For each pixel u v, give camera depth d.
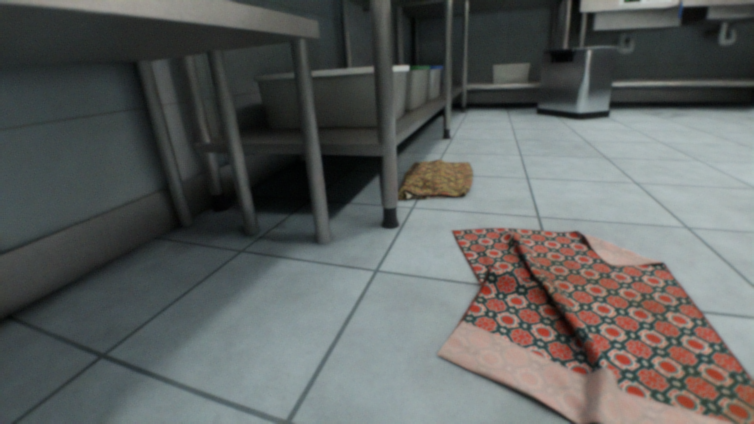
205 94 0.914
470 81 3.139
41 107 0.562
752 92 2.439
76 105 0.616
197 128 0.833
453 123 2.099
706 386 0.333
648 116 2.001
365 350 0.426
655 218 0.713
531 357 0.392
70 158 0.613
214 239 0.756
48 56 0.459
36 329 0.489
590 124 1.829
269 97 1.186
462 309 0.487
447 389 0.364
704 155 1.146
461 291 0.527
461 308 0.489
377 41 0.613
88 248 0.646
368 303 0.515
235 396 0.371
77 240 0.627
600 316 0.447
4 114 0.514
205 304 0.533
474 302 0.497
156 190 0.795
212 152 0.843
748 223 0.659
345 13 1.585
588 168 1.079
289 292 0.553
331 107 1.527
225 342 0.452
